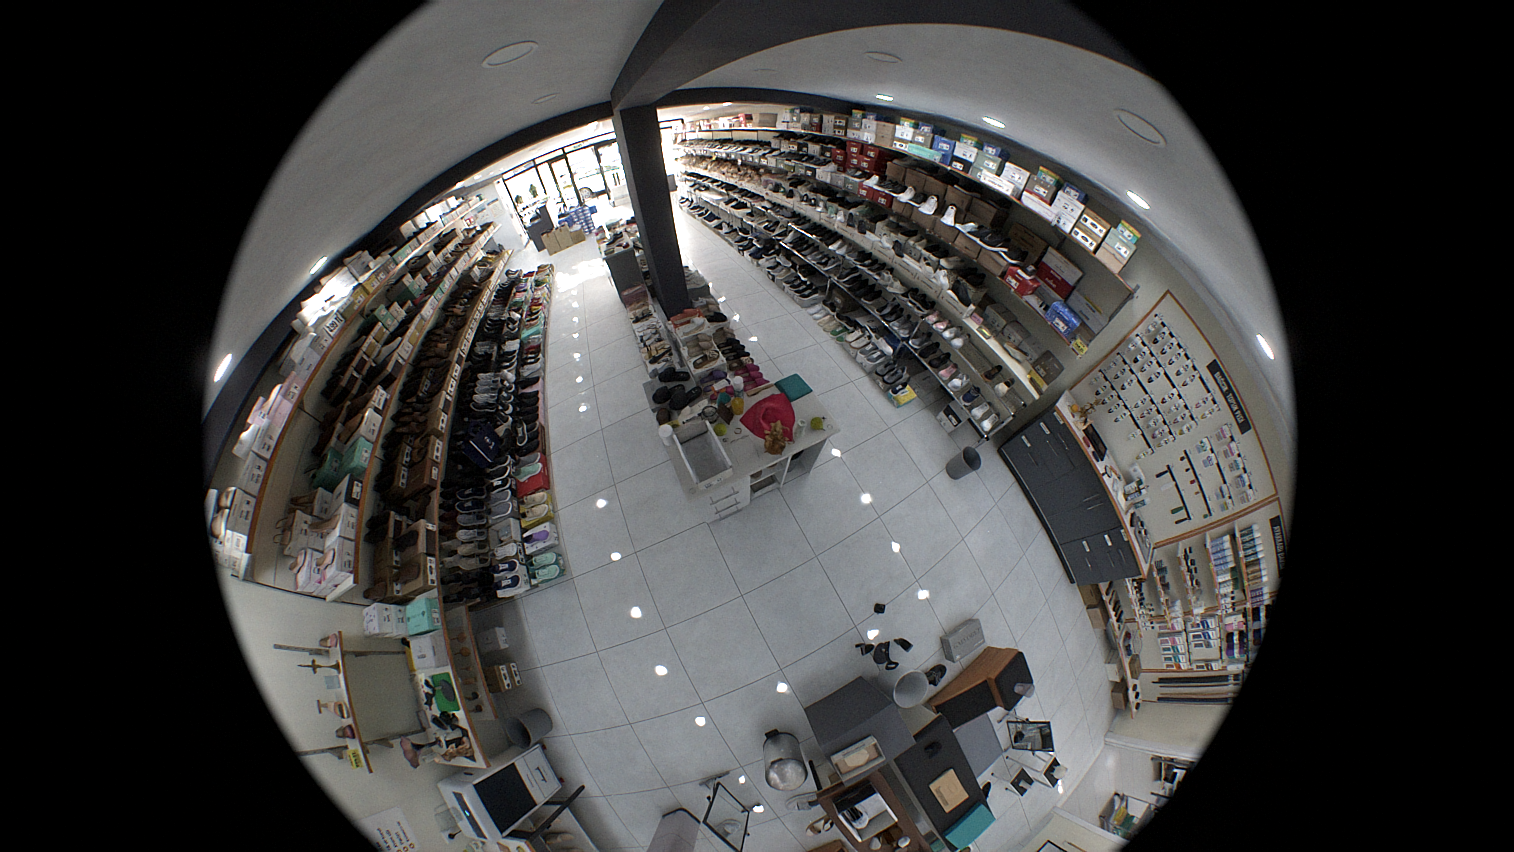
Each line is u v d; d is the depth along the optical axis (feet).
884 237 6.842
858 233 7.506
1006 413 6.170
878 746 2.661
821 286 10.506
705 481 3.989
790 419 4.789
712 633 5.272
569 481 6.930
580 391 8.435
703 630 5.300
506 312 9.771
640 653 4.981
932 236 6.891
